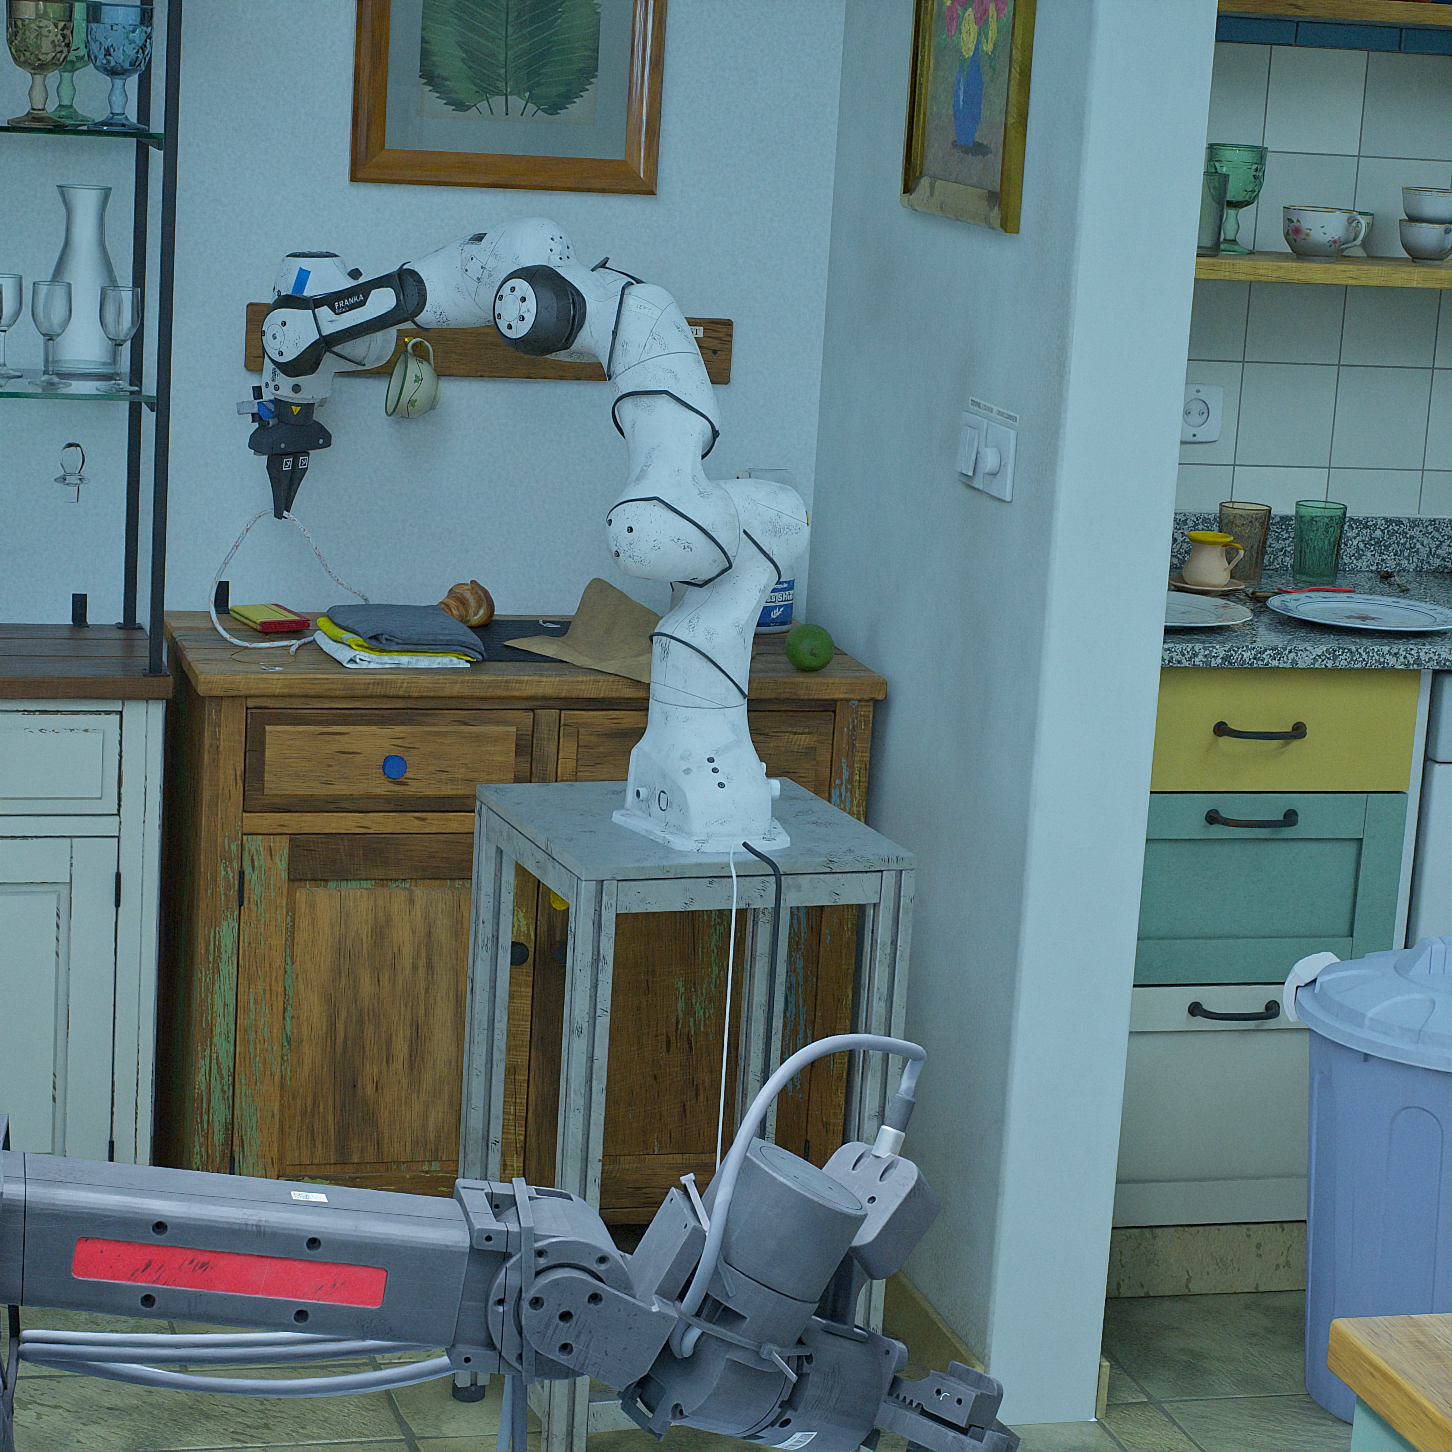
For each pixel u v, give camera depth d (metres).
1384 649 4.652
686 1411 1.443
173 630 4.688
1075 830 4.215
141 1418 4.218
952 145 4.449
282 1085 4.579
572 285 4.076
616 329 4.038
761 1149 1.466
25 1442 4.130
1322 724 4.686
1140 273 4.086
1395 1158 4.305
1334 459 5.230
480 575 4.942
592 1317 1.418
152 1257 1.390
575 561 4.973
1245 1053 4.770
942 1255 4.496
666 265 4.916
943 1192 4.493
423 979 4.590
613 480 4.962
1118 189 4.057
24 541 4.770
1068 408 4.100
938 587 4.519
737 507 3.985
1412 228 5.044
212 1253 1.394
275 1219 1.399
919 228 4.595
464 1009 4.613
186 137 4.711
